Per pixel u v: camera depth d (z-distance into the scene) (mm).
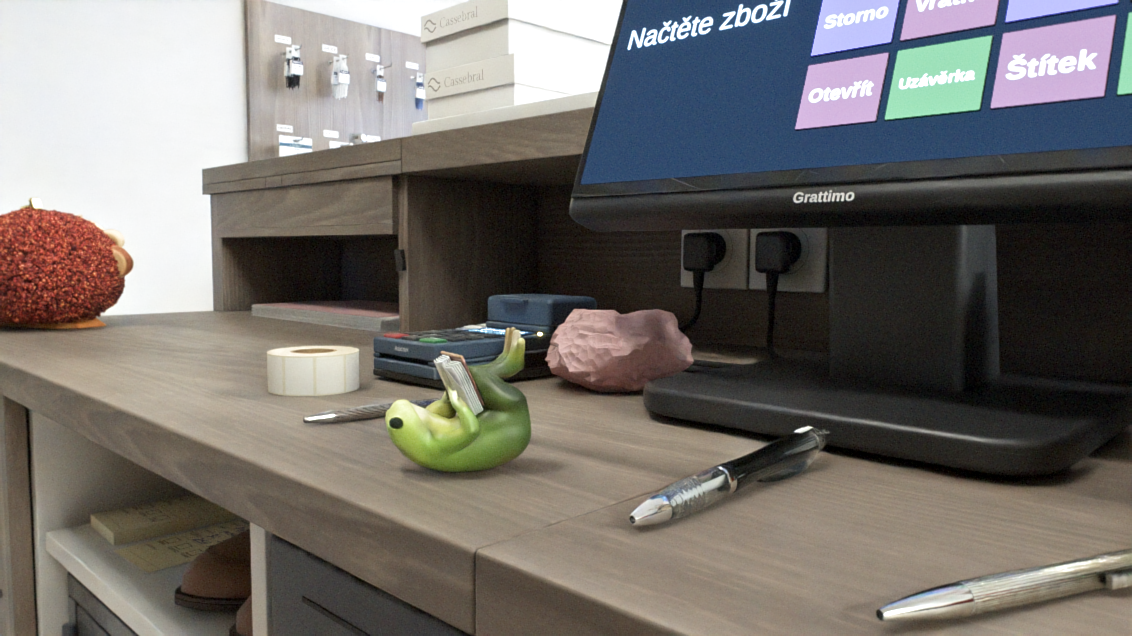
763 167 433
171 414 474
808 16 442
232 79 2463
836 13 429
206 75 2408
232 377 614
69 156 2169
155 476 856
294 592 410
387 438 418
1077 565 230
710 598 227
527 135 764
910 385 470
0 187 2064
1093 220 343
